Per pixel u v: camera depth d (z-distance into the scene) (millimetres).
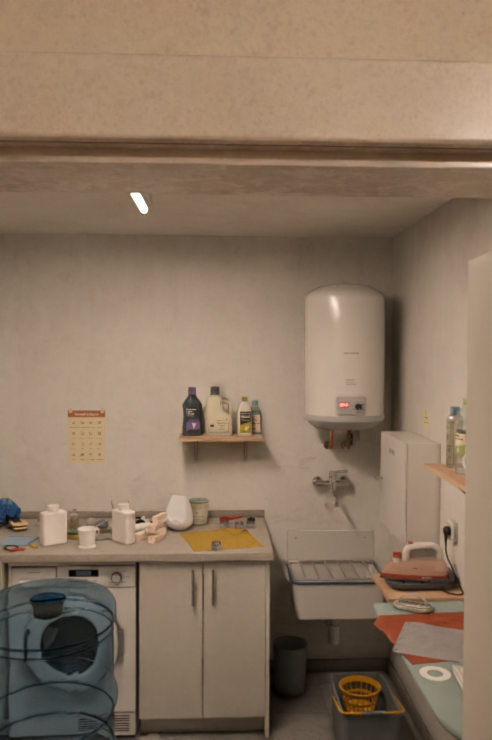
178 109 521
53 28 531
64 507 3845
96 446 3843
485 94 531
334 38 541
